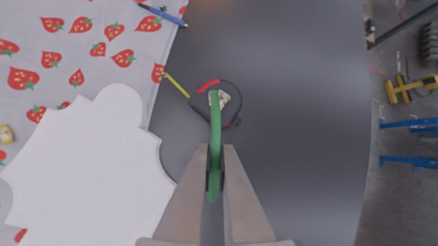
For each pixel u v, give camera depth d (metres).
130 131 0.254
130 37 0.289
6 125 0.242
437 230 1.243
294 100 0.304
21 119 0.249
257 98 0.297
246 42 0.309
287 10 0.332
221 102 0.257
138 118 0.258
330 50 0.329
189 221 0.068
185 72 0.291
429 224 1.244
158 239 0.054
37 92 0.257
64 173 0.232
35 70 0.262
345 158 0.301
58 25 0.278
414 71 1.465
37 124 0.250
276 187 0.281
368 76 0.335
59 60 0.269
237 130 0.287
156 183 0.249
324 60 0.323
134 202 0.241
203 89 0.262
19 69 0.259
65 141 0.239
